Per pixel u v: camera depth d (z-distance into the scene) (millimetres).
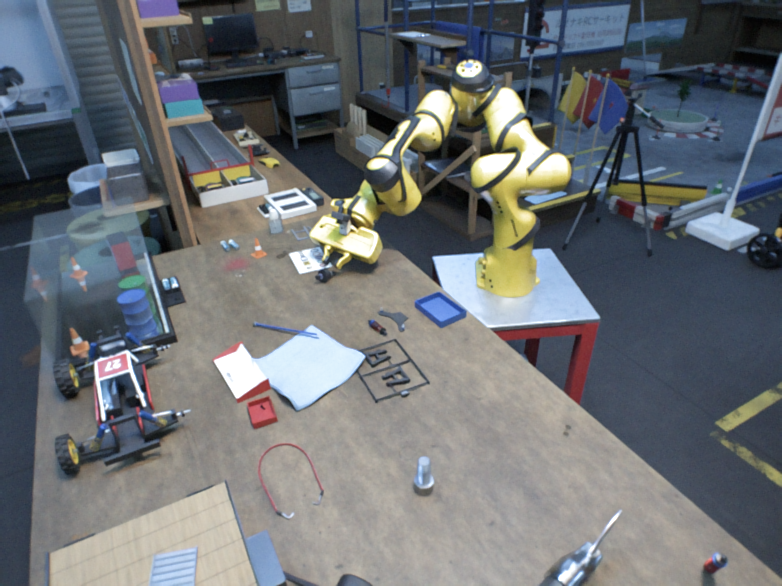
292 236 1573
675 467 1715
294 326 1191
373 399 990
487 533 754
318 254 1472
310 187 1874
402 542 747
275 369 1063
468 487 821
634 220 3271
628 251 2943
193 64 4225
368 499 808
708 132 4764
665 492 801
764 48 7580
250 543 682
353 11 4855
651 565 706
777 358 2150
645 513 773
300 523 776
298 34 4722
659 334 2308
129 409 948
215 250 1512
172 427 943
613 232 3144
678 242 3017
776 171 3675
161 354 1119
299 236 1572
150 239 2094
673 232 3123
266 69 4175
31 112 3174
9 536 1567
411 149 4058
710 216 3125
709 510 1579
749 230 2960
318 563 724
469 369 1053
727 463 1721
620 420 1895
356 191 3794
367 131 4425
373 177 1275
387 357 1078
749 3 7207
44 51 3775
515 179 1287
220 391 1019
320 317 1218
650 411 1927
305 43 4789
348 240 1352
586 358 1447
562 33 3250
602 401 1978
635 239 3062
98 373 931
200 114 1486
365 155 4032
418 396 993
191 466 869
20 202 3820
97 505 809
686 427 1857
